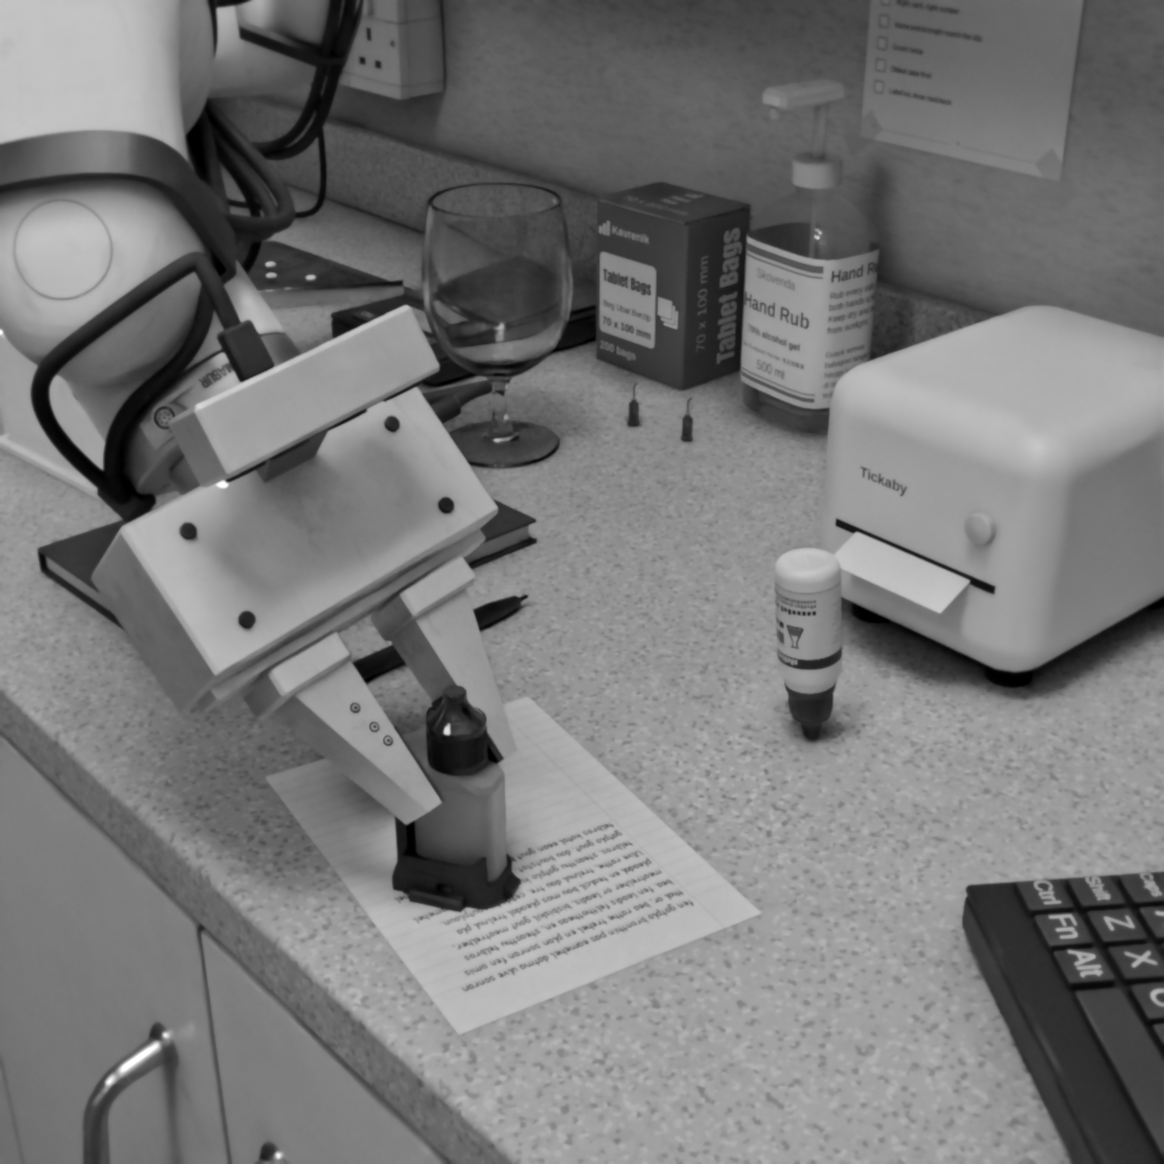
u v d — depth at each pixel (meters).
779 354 1.018
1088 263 0.961
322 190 1.439
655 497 0.949
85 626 0.816
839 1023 0.571
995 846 0.660
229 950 0.650
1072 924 0.578
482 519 0.627
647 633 0.810
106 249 0.536
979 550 0.729
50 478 0.971
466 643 0.621
